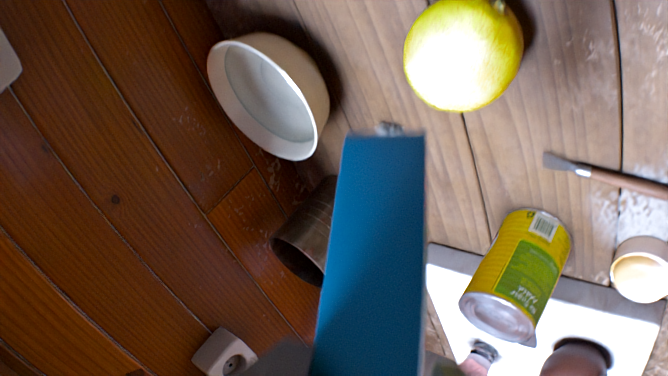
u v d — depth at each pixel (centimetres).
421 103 40.8
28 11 35.7
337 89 46.7
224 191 56.8
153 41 46.6
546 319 45.0
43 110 39.1
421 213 9.1
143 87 46.8
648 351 36.7
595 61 27.0
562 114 31.8
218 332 58.3
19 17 35.2
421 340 7.5
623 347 39.2
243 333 62.5
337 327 7.9
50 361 41.9
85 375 45.3
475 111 37.4
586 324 41.0
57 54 39.1
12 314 38.4
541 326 46.5
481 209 45.6
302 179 65.1
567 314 42.0
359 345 7.6
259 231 62.0
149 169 49.0
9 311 38.2
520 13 28.5
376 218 9.2
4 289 37.7
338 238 9.0
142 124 47.6
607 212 34.8
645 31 22.8
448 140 41.9
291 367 6.4
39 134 39.3
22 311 39.3
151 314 51.5
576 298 41.0
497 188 42.0
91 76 42.3
